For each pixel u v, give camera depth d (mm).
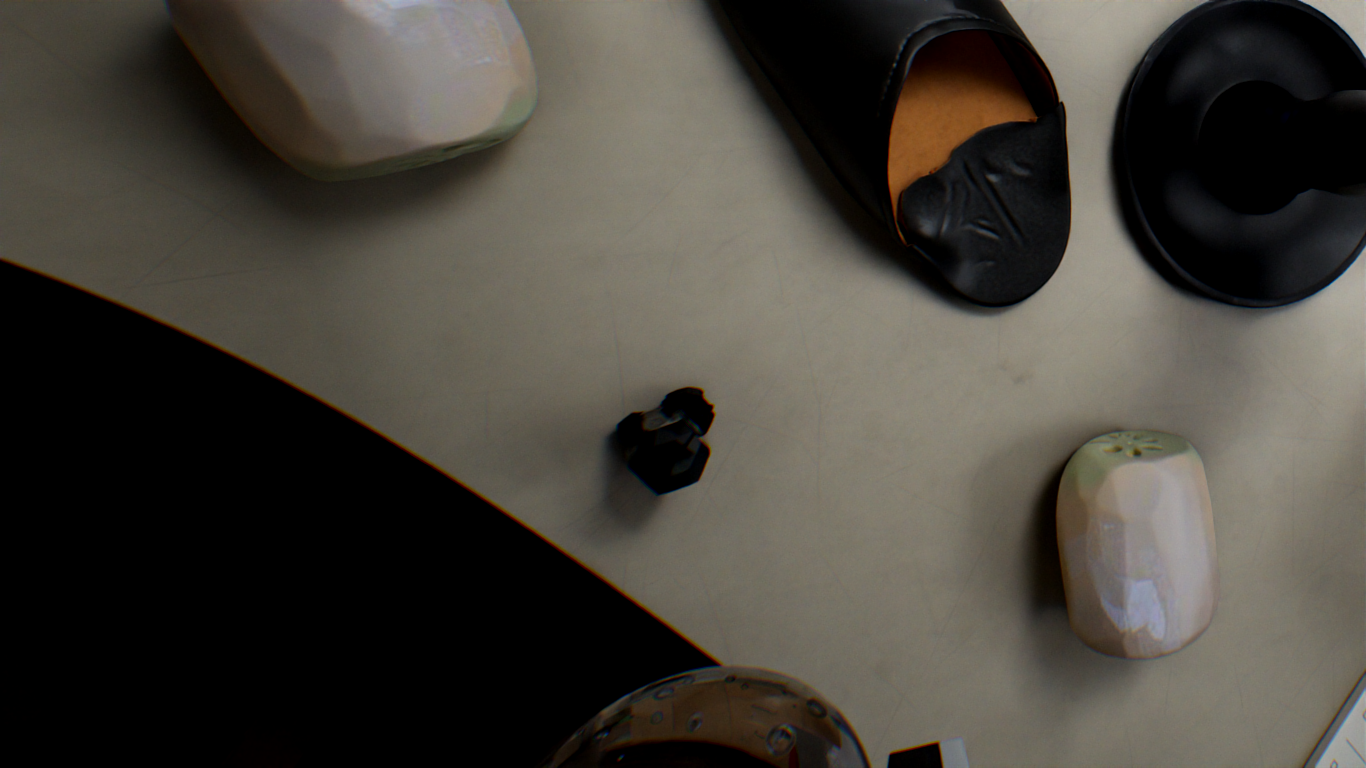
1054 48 545
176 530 1113
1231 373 575
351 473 1154
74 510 1095
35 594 923
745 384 470
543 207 443
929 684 494
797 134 487
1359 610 598
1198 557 492
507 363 434
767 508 470
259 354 407
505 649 1196
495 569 1195
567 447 441
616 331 450
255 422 1131
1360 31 633
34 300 1091
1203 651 555
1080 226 543
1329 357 603
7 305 1087
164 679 941
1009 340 522
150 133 402
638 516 449
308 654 791
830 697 476
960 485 506
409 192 426
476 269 432
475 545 1189
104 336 1102
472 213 433
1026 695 513
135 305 398
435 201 429
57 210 395
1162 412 555
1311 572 587
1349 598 596
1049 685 518
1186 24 569
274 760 679
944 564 501
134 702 932
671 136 465
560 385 441
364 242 420
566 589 1219
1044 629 519
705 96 472
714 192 470
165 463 1111
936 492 501
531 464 435
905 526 494
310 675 765
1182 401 561
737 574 463
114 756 870
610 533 445
